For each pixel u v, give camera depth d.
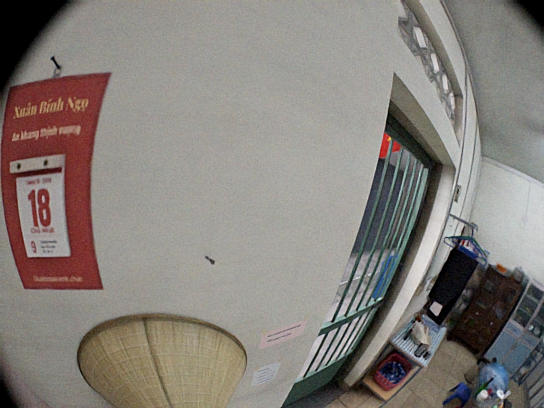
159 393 0.202
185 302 0.287
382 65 0.317
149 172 0.192
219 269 0.304
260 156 0.272
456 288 1.112
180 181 0.221
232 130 0.233
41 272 0.109
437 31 0.385
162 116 0.172
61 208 0.117
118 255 0.198
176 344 0.261
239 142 0.246
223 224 0.281
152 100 0.155
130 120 0.149
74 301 0.158
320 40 0.225
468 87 0.854
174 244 0.246
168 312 0.273
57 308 0.134
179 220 0.239
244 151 0.255
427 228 1.194
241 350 0.397
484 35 0.342
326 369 1.453
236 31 0.160
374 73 0.316
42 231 0.101
